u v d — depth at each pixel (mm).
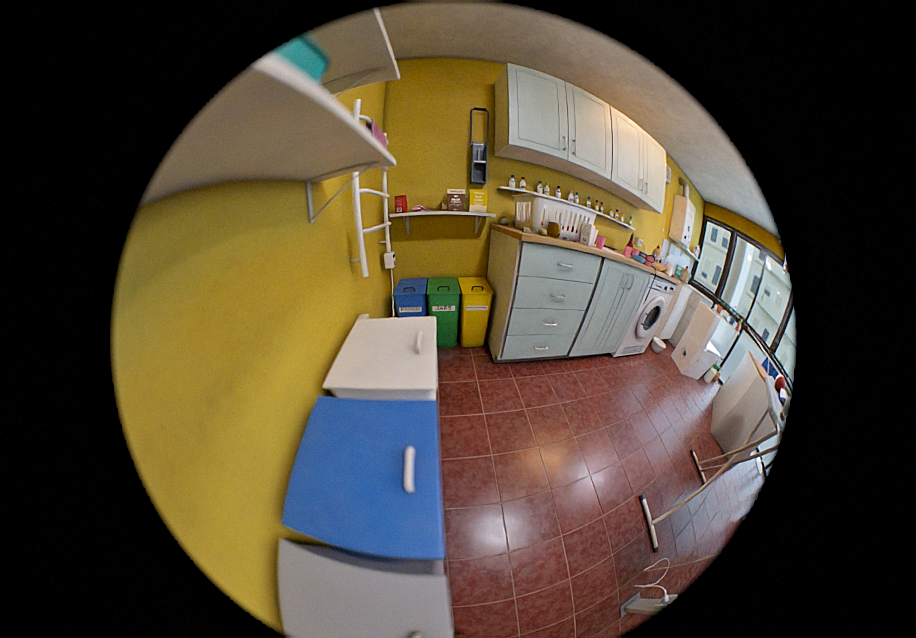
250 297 241
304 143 132
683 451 553
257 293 261
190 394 90
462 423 1004
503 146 746
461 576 367
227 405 168
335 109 84
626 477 609
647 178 624
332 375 510
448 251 1380
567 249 832
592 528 449
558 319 1104
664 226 1082
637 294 1004
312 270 466
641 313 1111
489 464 812
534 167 971
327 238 522
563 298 1014
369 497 265
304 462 292
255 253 234
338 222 575
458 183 1064
